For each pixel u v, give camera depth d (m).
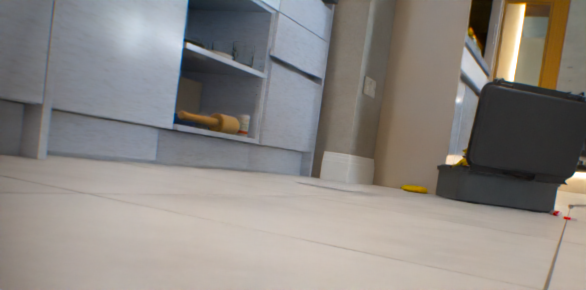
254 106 2.119
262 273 0.392
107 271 0.334
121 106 1.464
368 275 0.442
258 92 2.112
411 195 2.203
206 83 2.203
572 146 2.252
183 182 1.120
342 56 2.551
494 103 2.129
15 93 1.085
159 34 1.550
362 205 1.226
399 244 0.659
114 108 1.443
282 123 2.251
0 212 0.478
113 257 0.373
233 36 2.155
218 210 0.731
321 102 2.591
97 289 0.294
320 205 1.057
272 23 2.105
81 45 1.323
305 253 0.501
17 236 0.393
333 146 2.567
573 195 5.037
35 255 0.347
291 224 0.697
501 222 1.351
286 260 0.454
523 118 2.172
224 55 1.881
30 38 1.097
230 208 0.776
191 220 0.602
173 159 1.757
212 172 1.686
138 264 0.364
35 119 1.153
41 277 0.301
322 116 2.588
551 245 0.937
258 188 1.276
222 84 2.174
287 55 2.205
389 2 2.719
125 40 1.443
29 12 1.087
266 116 2.131
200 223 0.589
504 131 2.172
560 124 2.211
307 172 2.551
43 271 0.313
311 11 2.330
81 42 1.321
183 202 0.763
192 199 0.820
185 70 2.210
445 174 2.477
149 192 0.828
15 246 0.363
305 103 2.406
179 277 0.346
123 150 1.560
